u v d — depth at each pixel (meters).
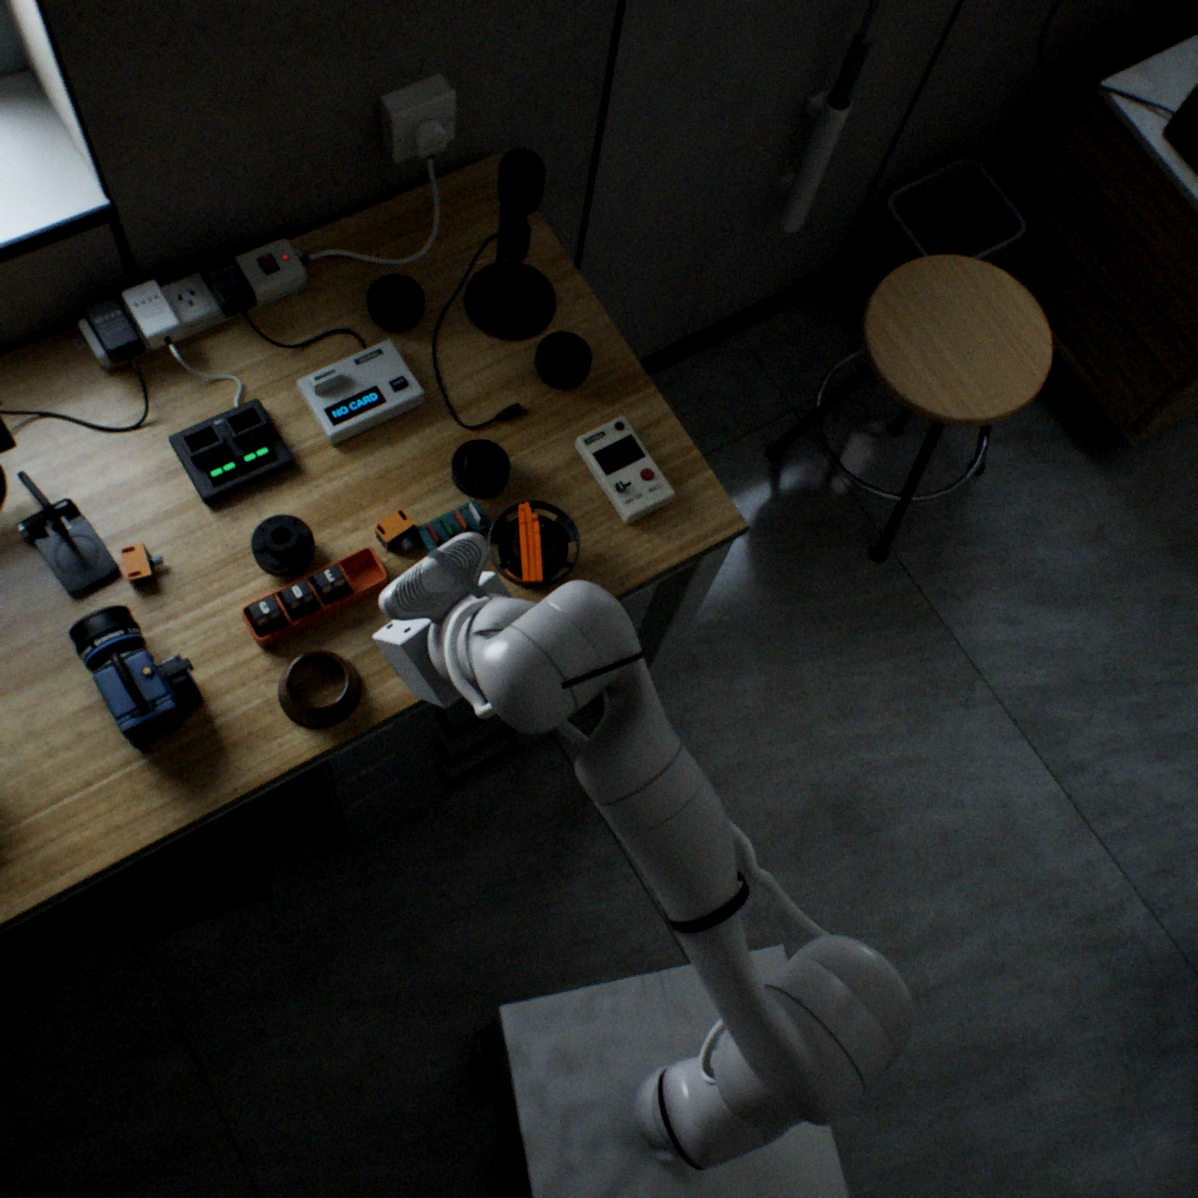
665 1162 1.585
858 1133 2.322
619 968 2.371
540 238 1.805
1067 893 2.506
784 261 2.696
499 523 1.606
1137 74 2.363
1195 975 2.480
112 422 1.648
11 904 1.447
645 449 1.686
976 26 2.310
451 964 2.343
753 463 2.743
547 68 1.775
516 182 1.511
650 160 2.102
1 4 1.518
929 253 2.878
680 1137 1.331
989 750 2.585
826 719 2.571
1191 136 2.274
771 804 2.502
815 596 2.656
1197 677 2.684
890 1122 2.334
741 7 1.896
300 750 1.534
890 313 2.343
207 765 1.518
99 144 1.480
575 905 2.400
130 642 1.487
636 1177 1.576
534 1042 1.614
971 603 2.687
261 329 1.713
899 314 2.344
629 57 1.851
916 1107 2.347
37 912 1.518
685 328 2.712
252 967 2.307
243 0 1.418
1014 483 2.791
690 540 1.677
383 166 1.764
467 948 2.355
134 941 2.302
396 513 1.618
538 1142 1.578
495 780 2.461
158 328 1.623
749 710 2.560
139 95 1.451
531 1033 1.617
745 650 2.601
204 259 1.662
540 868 2.415
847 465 2.765
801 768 2.532
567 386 1.704
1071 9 2.450
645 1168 1.581
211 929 2.321
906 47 2.240
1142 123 2.328
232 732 1.533
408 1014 2.308
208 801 1.504
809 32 2.043
